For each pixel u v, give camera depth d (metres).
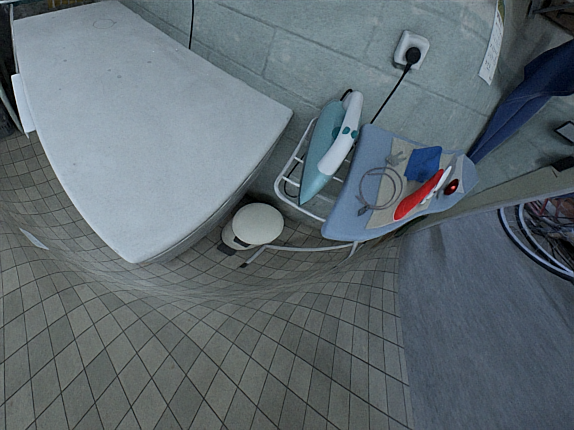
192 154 0.381
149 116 0.460
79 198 0.230
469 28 0.260
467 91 0.236
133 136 0.398
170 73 0.622
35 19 0.757
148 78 0.586
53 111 0.397
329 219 0.210
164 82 0.581
